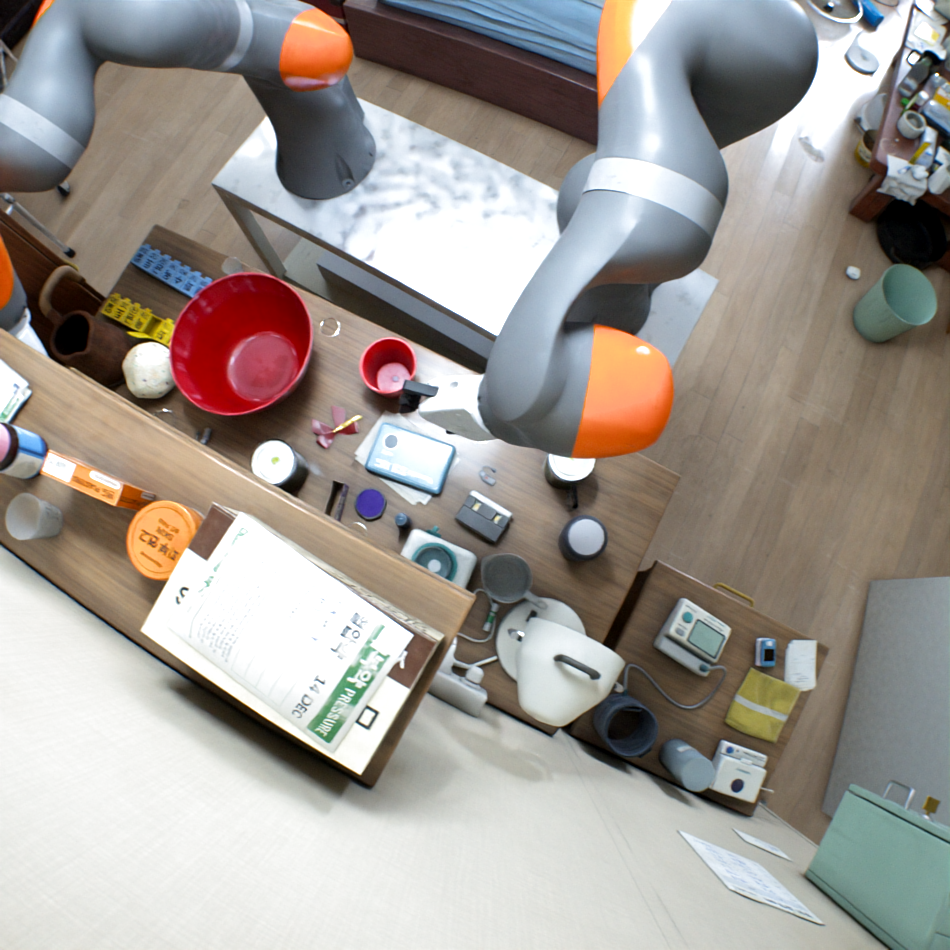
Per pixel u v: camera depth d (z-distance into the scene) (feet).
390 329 6.105
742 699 4.131
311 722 1.354
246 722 1.633
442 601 1.699
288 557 1.439
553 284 1.820
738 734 4.101
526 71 6.597
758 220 7.034
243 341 4.277
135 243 7.197
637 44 1.727
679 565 6.328
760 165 7.181
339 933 0.921
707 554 6.339
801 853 3.478
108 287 7.097
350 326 4.301
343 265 5.889
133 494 1.665
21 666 1.181
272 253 5.850
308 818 1.282
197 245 4.465
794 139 7.255
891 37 7.622
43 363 1.864
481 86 7.179
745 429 6.569
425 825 1.563
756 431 6.562
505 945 1.119
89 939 0.626
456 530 4.029
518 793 2.264
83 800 0.895
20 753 0.905
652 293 4.381
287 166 4.384
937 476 6.409
